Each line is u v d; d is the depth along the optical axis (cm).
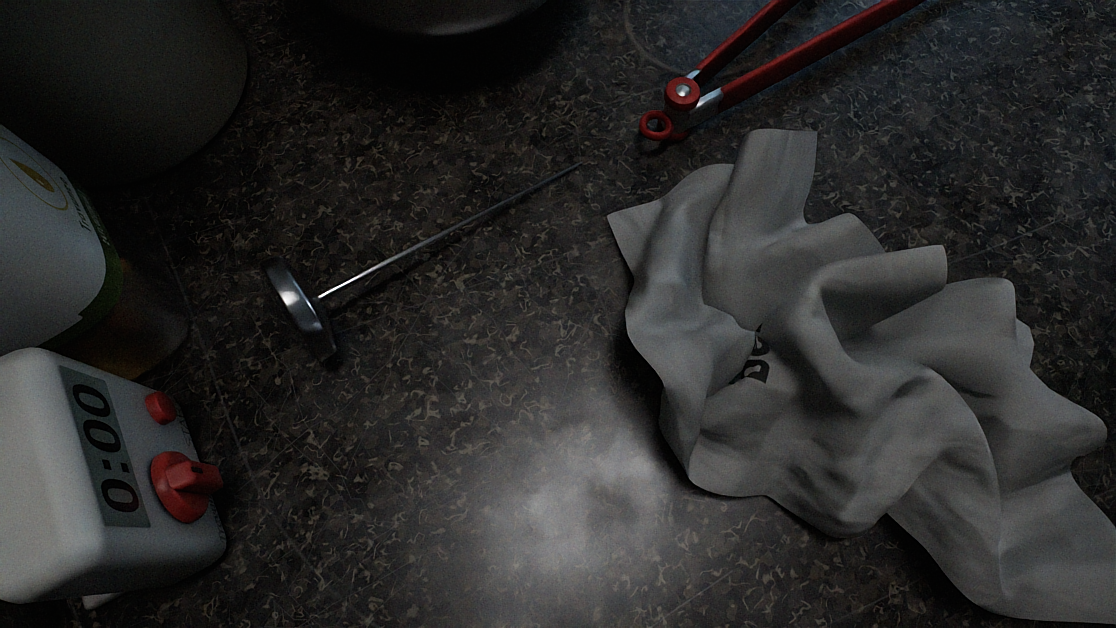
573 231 29.7
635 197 30.3
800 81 32.6
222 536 24.4
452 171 30.8
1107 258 29.2
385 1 26.5
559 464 26.2
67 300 21.4
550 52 33.2
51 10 22.3
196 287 28.8
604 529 25.3
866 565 24.8
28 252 19.4
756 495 25.7
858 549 25.0
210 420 26.8
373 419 26.8
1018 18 33.9
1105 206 30.1
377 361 27.7
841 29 30.7
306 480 26.0
